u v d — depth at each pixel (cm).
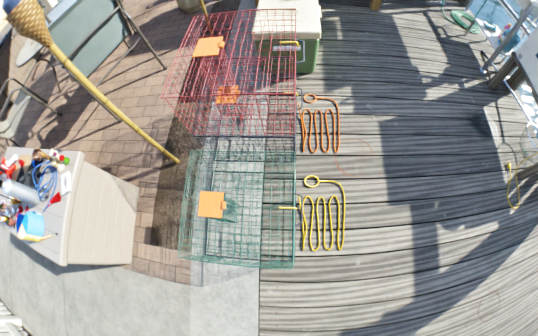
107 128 149.0
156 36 192.5
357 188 129.2
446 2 220.6
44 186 66.2
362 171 133.4
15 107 117.7
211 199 94.1
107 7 100.2
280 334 95.1
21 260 92.8
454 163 133.6
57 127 151.8
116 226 101.0
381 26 189.8
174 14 207.2
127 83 167.7
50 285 90.6
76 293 93.0
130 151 140.3
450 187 127.0
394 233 117.4
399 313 97.3
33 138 147.6
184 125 148.1
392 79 162.5
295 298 104.3
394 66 168.1
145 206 124.4
